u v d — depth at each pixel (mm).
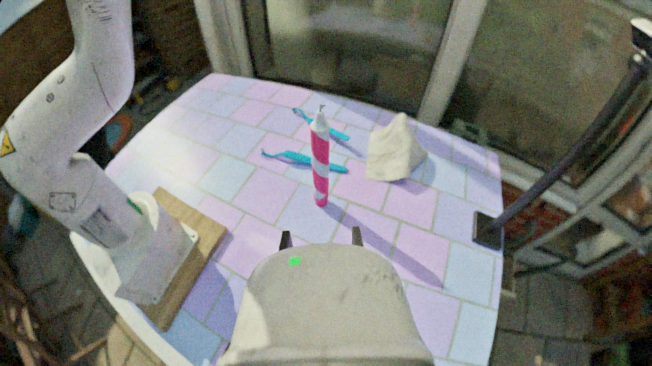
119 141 1600
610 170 460
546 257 996
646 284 536
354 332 57
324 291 70
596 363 529
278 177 386
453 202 367
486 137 600
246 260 300
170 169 389
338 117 485
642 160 315
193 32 2123
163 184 368
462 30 472
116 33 82
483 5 394
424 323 256
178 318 241
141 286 206
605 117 109
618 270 662
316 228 334
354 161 412
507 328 891
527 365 738
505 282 1050
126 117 1827
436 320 257
